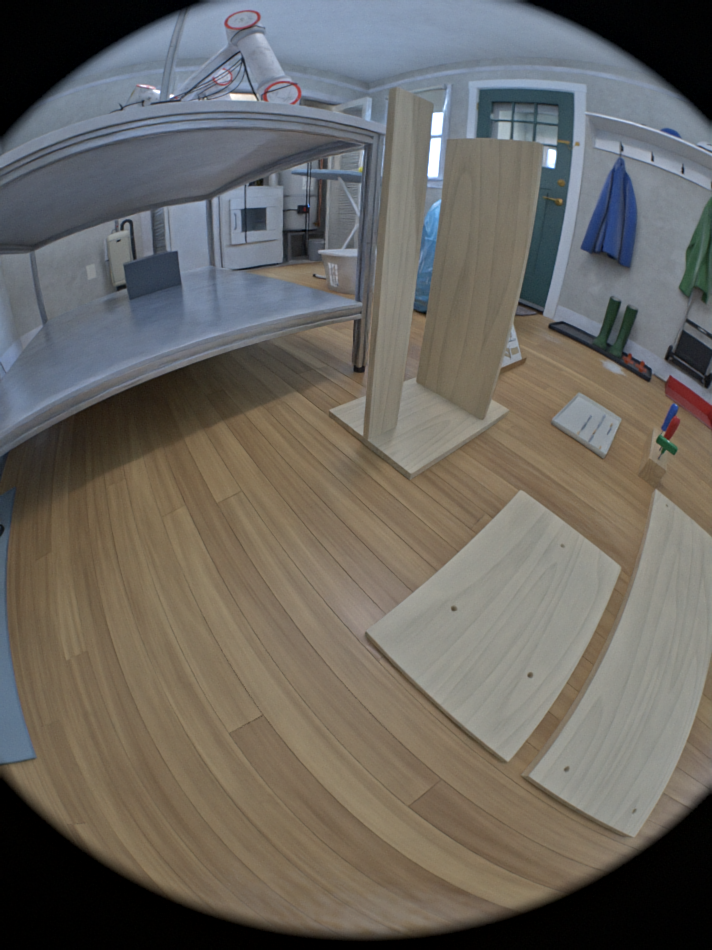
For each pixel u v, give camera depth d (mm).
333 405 835
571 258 1663
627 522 567
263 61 356
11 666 205
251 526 533
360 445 717
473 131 1538
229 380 922
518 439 776
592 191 1236
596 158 1038
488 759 257
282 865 128
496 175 449
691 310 1105
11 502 458
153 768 201
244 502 572
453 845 158
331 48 1003
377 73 1495
